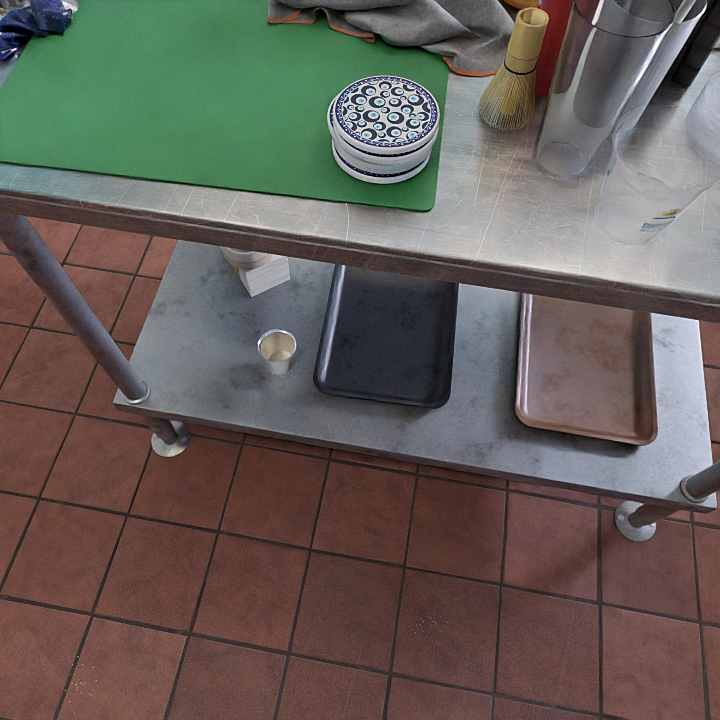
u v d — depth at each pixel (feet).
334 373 3.948
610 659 3.967
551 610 4.102
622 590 4.168
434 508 4.412
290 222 1.857
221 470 4.518
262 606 4.082
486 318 4.176
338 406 3.850
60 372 4.875
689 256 1.822
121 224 1.956
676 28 1.703
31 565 4.182
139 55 2.196
